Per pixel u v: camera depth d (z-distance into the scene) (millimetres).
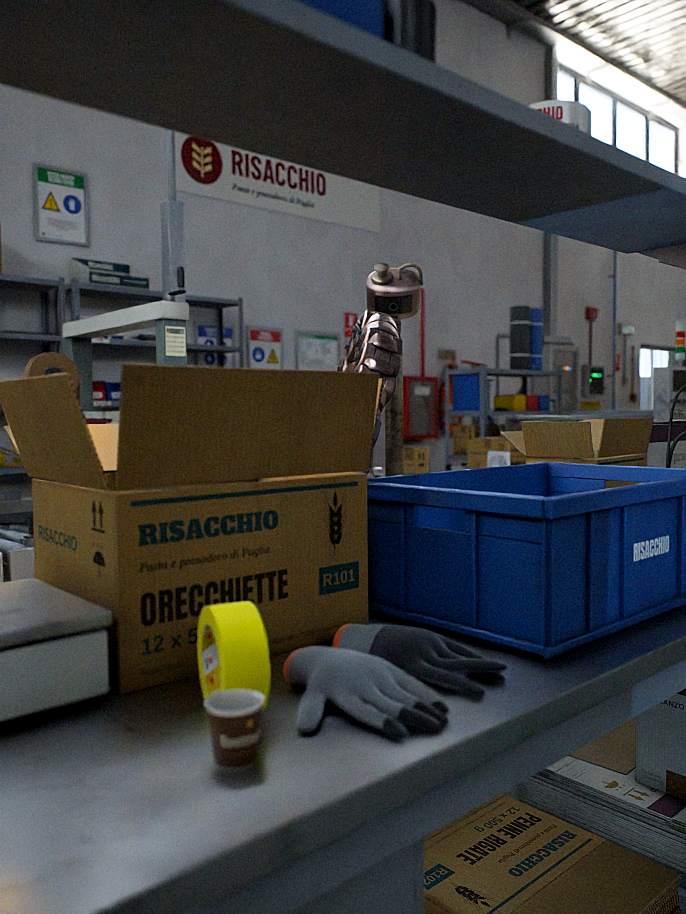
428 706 812
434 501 1114
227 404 954
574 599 1036
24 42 614
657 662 1052
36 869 556
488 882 1368
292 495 1052
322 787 673
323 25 620
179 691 910
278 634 1046
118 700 883
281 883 653
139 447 890
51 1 554
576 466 1591
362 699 826
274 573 1038
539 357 5987
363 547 1142
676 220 1214
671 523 1226
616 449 1913
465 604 1095
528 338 5857
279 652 1048
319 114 768
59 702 831
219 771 705
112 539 896
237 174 5587
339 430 1083
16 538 2651
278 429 1013
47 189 4666
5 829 610
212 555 974
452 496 1088
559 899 1318
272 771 704
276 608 1042
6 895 526
